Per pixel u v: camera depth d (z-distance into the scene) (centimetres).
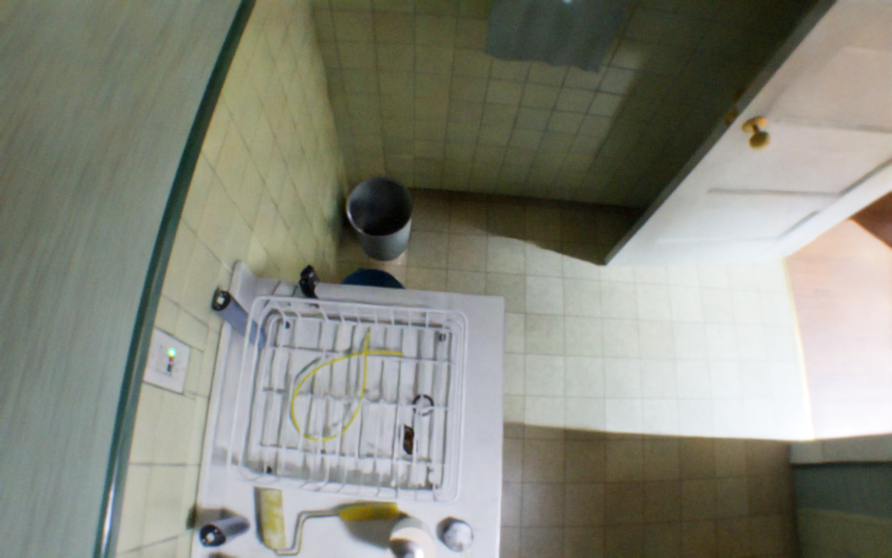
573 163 176.7
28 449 35.9
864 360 181.1
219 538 62.2
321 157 146.7
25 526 35.2
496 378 87.2
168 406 61.8
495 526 77.5
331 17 120.3
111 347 49.4
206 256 73.0
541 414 169.2
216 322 78.3
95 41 41.4
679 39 117.5
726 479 161.6
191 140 64.8
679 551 151.6
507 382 173.0
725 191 137.1
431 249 190.7
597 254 193.5
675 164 170.9
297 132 118.2
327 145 153.3
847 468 137.8
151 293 56.6
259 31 84.2
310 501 77.5
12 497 34.0
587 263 191.8
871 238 205.4
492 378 87.1
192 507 68.1
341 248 189.0
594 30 109.6
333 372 86.1
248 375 84.9
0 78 31.0
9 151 32.8
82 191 42.8
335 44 129.4
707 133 152.2
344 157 182.3
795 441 167.3
